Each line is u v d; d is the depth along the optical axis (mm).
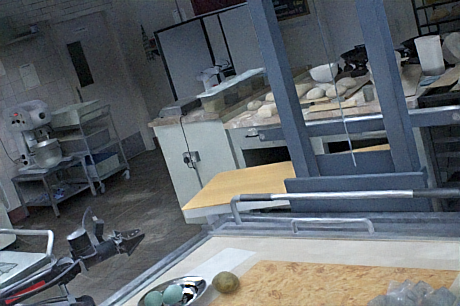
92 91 8704
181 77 7484
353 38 6985
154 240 5634
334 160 2600
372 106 4256
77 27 8593
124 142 9056
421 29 6477
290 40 7434
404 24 6548
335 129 2551
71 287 5148
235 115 5257
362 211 2490
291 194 2544
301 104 4751
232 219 2856
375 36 2235
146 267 5094
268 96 5362
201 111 5381
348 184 2485
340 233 2346
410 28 6541
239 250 2518
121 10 8873
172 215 6154
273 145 4925
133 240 2038
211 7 8035
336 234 2348
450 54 4663
